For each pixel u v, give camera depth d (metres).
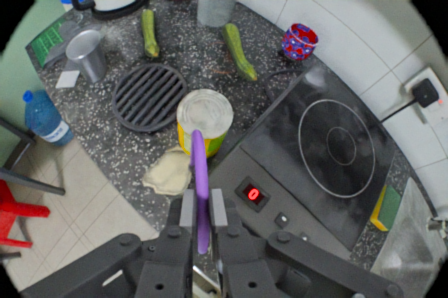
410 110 0.379
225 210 0.106
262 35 0.488
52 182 1.075
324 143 0.355
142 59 0.418
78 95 0.376
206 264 0.337
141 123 0.366
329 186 0.336
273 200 0.319
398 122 0.434
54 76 0.377
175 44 0.441
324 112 0.373
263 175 0.326
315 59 0.497
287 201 0.322
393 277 0.547
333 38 0.421
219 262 0.081
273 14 0.486
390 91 0.398
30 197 1.012
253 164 0.328
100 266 0.057
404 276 0.511
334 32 0.406
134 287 0.071
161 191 0.357
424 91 0.274
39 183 0.803
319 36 0.446
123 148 0.365
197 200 0.115
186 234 0.079
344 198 0.335
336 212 0.326
